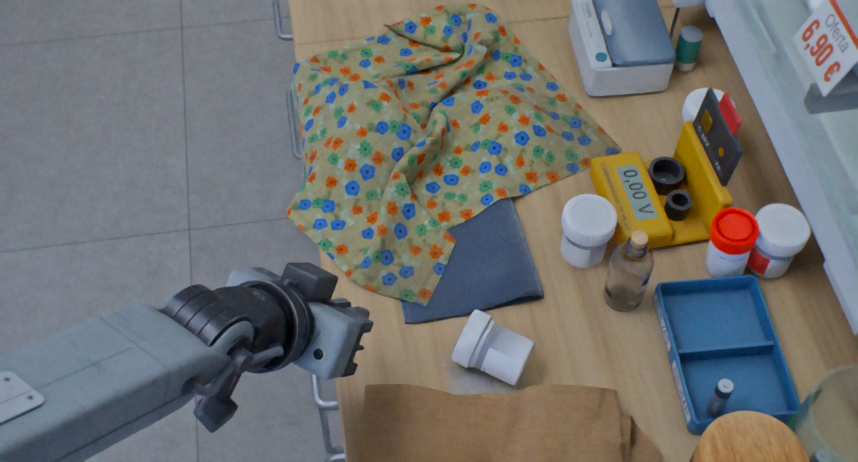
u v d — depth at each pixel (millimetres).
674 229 1090
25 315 2071
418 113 1167
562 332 1028
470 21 1241
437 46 1240
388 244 1065
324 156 1121
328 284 834
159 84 2435
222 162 2304
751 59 679
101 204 2232
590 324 1034
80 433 595
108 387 612
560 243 1090
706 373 1000
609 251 1085
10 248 2163
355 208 1109
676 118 1193
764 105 668
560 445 931
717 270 1053
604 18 1193
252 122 2372
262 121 2374
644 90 1205
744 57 689
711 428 807
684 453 957
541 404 950
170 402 665
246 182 2273
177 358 657
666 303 1045
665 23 1282
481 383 994
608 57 1180
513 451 934
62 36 2520
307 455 1911
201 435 1930
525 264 1056
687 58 1216
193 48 2504
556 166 1143
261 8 2587
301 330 783
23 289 2106
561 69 1234
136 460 1900
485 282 1049
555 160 1145
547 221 1106
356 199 1115
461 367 1004
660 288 1038
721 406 956
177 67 2467
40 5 2580
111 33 2528
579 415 947
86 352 632
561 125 1179
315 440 1928
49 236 2182
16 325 2058
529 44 1257
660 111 1198
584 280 1064
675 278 1067
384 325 1029
